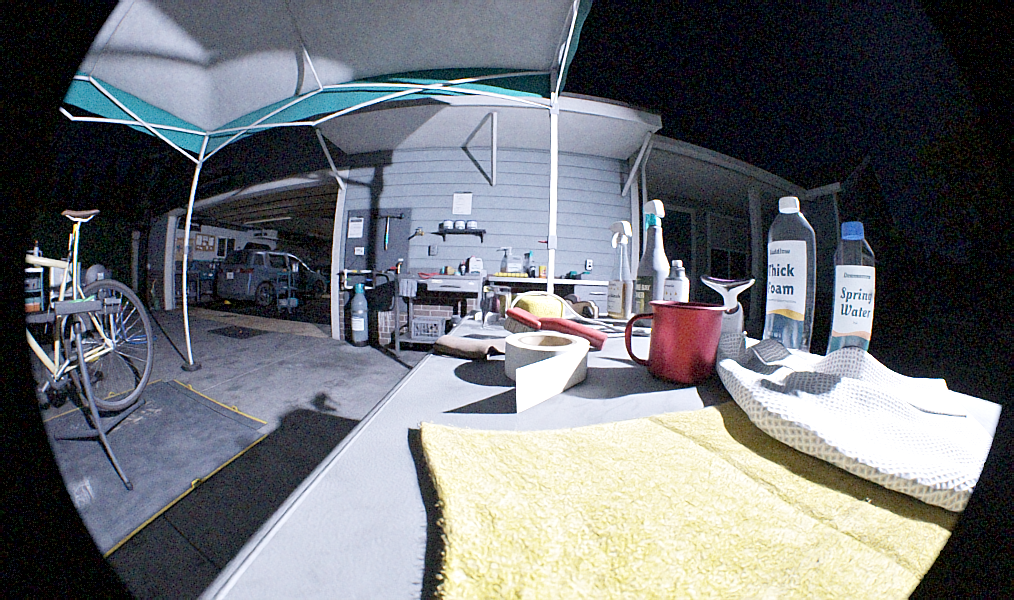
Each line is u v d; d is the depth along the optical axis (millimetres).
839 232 2596
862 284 153
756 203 3365
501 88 1375
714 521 71
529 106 2221
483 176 3177
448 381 256
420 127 2593
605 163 3251
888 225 2799
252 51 761
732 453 116
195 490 379
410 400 205
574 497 103
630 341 290
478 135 2849
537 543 76
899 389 90
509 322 454
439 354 342
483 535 79
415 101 2146
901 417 58
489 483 112
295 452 914
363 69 1228
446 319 3218
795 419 104
